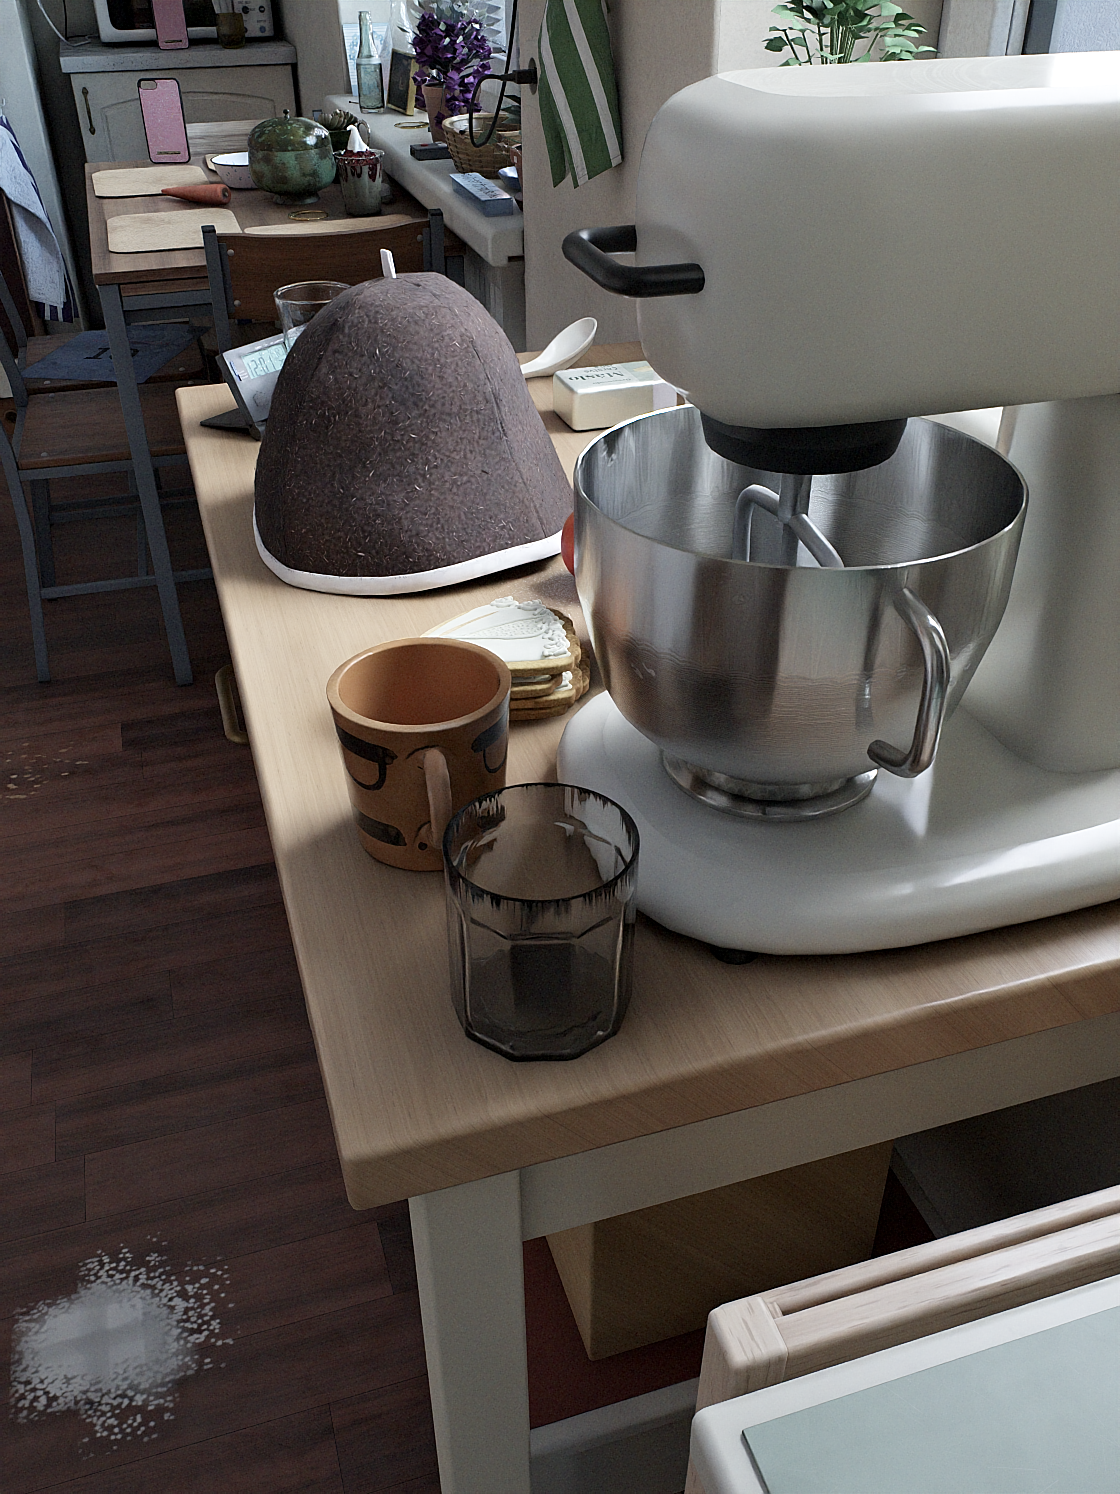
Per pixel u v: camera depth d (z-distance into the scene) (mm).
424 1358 1332
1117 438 575
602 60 1413
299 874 653
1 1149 1556
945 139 463
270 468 923
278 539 919
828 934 581
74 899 1938
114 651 2562
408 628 867
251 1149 1553
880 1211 934
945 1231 921
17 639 2605
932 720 507
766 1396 388
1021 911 598
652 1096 544
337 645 849
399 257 2070
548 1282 889
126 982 1791
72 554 2933
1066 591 621
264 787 719
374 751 609
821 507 693
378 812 634
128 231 2250
